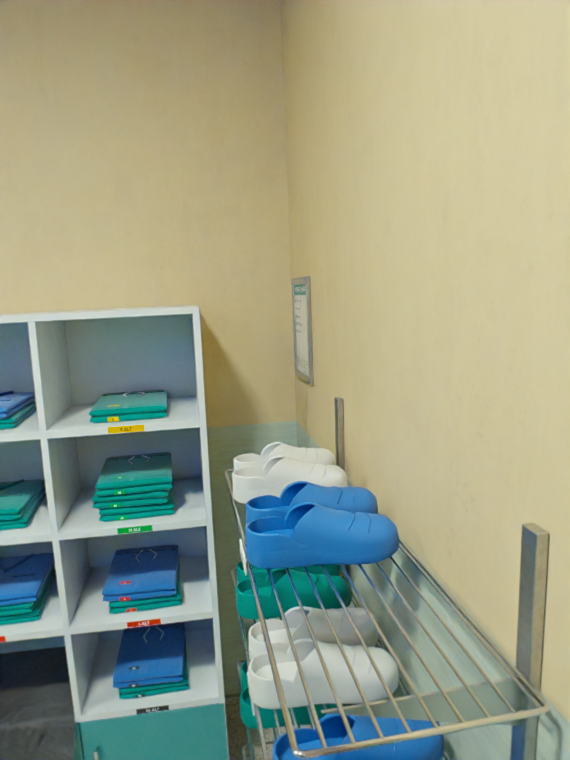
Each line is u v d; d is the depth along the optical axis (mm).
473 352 759
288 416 2080
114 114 1831
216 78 1867
